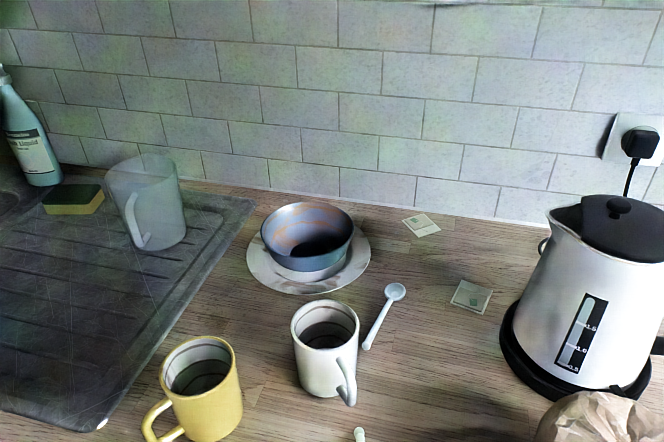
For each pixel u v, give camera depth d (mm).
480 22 682
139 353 631
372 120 817
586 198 533
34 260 803
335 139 859
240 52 809
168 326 667
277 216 790
